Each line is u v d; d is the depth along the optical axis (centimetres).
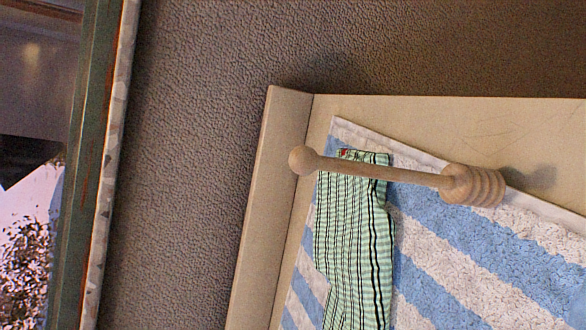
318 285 35.8
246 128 44.4
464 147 22.6
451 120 23.8
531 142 18.8
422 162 25.1
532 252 17.5
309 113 43.7
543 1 56.4
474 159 21.8
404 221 26.0
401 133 28.2
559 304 16.2
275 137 42.8
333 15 45.7
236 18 41.9
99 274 38.3
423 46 50.7
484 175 18.8
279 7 43.3
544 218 17.3
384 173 17.2
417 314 23.7
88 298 38.3
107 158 36.7
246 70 43.3
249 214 43.3
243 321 45.3
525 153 19.0
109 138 36.5
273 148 42.9
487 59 54.7
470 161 22.1
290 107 42.8
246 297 44.9
